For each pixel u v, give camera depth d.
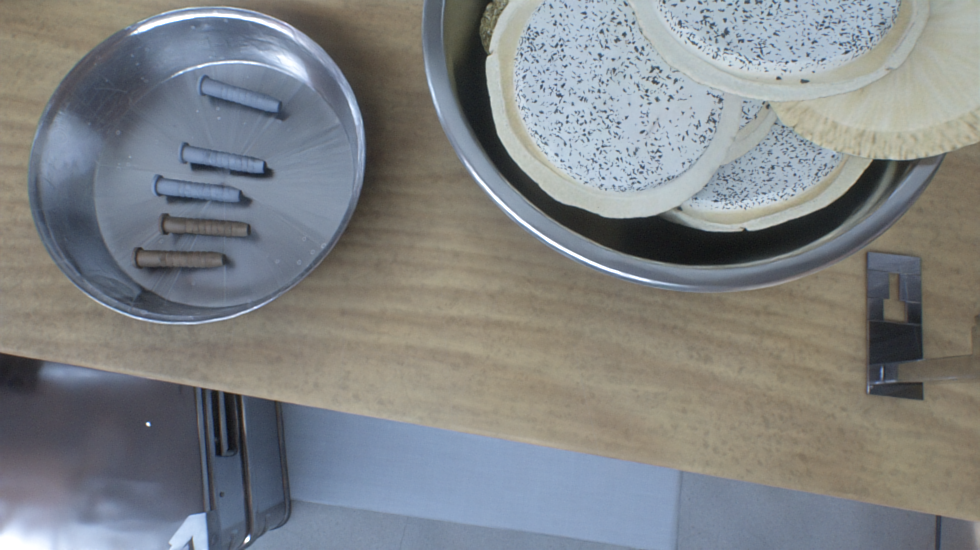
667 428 0.303
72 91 0.296
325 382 0.307
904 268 0.315
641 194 0.247
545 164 0.240
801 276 0.228
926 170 0.235
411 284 0.317
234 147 0.318
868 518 1.128
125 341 0.311
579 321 0.313
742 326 0.312
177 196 0.313
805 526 1.126
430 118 0.334
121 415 0.821
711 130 0.250
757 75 0.217
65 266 0.277
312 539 1.122
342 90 0.295
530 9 0.242
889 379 0.300
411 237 0.321
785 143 0.269
